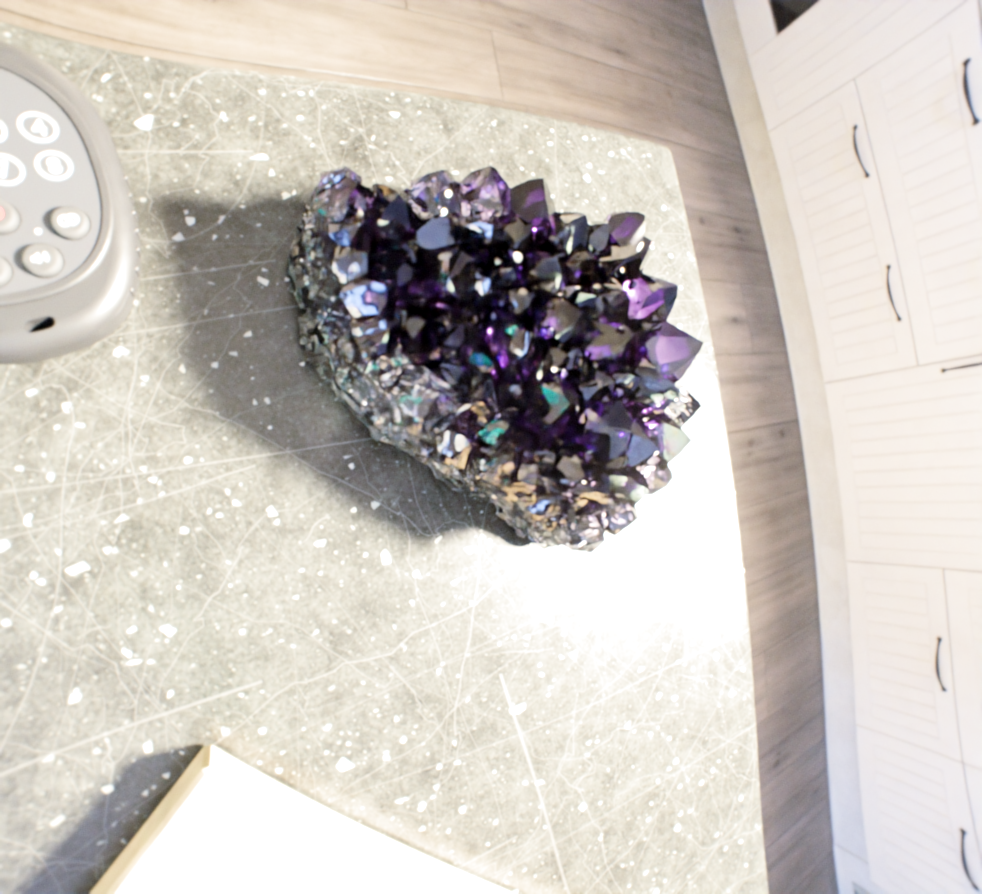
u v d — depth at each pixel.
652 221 0.239
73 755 0.121
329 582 0.159
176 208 0.145
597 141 0.228
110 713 0.126
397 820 0.160
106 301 0.124
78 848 0.120
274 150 0.160
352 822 0.150
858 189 1.416
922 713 1.416
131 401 0.137
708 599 0.235
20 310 0.114
